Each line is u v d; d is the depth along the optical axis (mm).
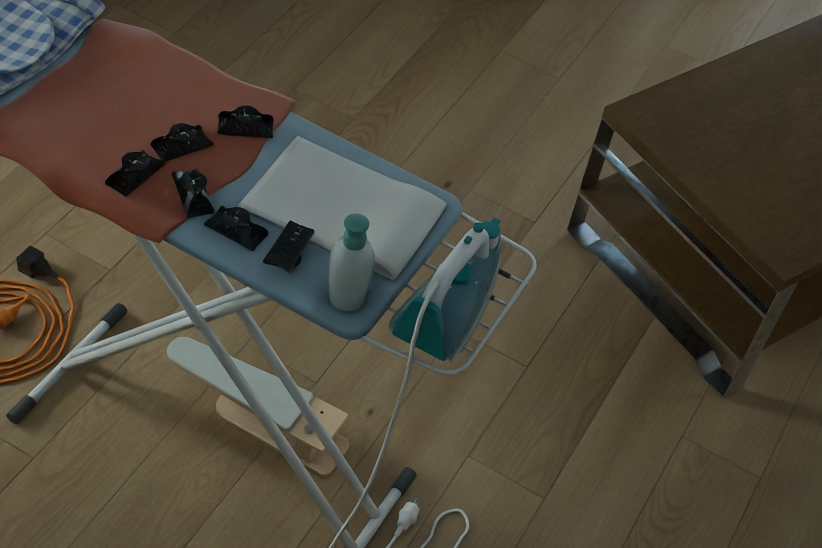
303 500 2905
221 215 2165
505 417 3105
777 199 3032
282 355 3141
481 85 3817
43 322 3112
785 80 3296
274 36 3843
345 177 2283
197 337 3144
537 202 3552
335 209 2233
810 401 3242
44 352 3069
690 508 3011
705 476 3069
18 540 2773
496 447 3050
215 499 2882
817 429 3192
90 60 2393
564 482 3013
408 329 2056
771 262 2907
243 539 2831
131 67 2395
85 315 3147
